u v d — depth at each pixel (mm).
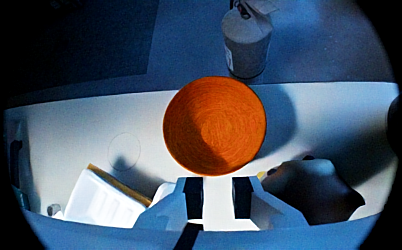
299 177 112
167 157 253
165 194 190
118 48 1590
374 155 192
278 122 231
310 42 1190
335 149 206
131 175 258
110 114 295
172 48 1440
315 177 108
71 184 278
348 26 1154
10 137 345
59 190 281
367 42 1090
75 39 1811
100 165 274
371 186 184
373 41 1080
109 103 302
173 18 1534
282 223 62
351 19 1162
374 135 198
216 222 216
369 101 210
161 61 1430
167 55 1432
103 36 1695
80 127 304
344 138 207
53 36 1973
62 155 298
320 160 117
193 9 1512
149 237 51
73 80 1627
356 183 190
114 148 276
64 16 2047
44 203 282
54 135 316
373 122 202
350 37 1130
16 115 370
